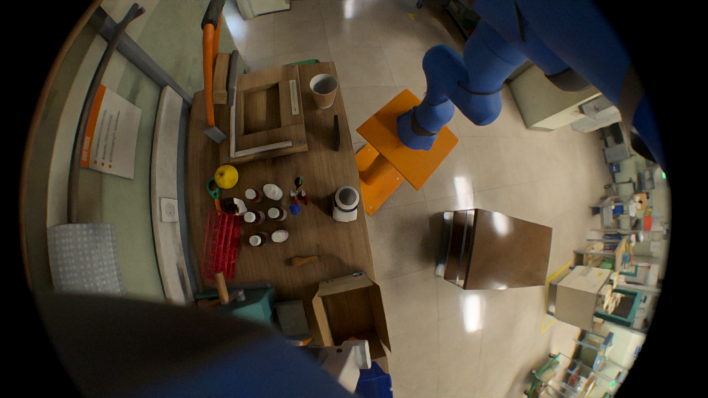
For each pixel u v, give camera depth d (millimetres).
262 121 652
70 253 105
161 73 422
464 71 333
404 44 1721
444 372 1528
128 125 346
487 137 1731
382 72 1660
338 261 664
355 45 1661
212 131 528
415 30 1762
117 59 240
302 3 1659
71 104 138
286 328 596
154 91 445
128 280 318
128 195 365
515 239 1202
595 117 1029
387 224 1565
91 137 218
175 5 400
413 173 705
